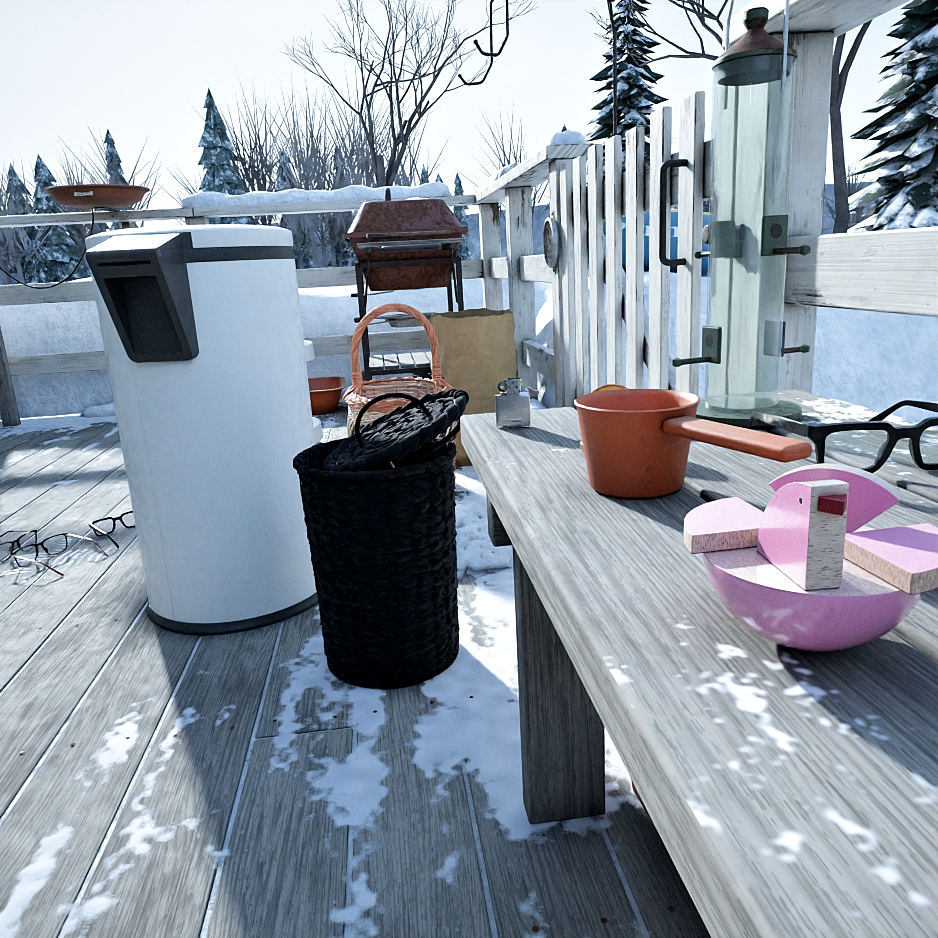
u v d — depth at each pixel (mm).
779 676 310
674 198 1379
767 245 699
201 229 1196
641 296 1573
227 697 1149
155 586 1377
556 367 2311
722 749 266
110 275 1125
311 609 1432
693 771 256
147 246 1116
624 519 502
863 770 252
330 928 736
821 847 221
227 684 1185
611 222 1689
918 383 2645
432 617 1142
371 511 1063
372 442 1153
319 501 1085
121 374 1272
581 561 437
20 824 903
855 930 194
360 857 822
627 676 316
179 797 934
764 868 215
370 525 1069
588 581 410
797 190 1023
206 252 1205
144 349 1209
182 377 1240
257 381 1289
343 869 808
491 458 675
